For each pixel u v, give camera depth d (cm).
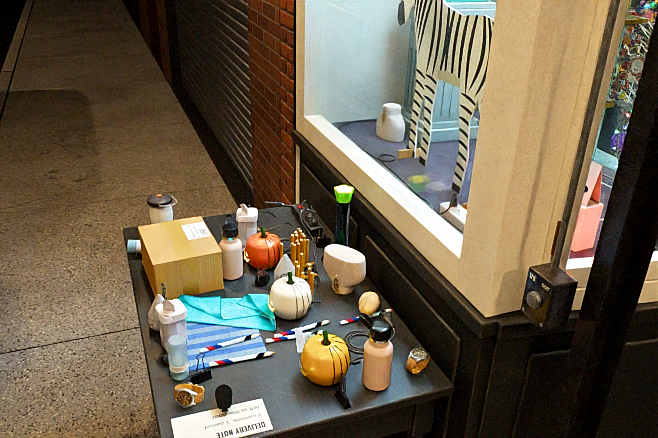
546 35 112.3
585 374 131.6
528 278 123.1
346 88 248.8
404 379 152.9
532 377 149.1
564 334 146.4
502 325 138.4
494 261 133.4
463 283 146.7
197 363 147.8
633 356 153.1
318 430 146.5
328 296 184.3
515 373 149.0
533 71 114.7
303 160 250.3
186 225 194.4
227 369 154.3
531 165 124.7
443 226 161.3
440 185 198.8
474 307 143.8
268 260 192.3
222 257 187.6
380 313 176.2
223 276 190.7
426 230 160.3
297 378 152.1
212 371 153.5
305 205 232.1
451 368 155.6
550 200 131.0
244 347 161.8
